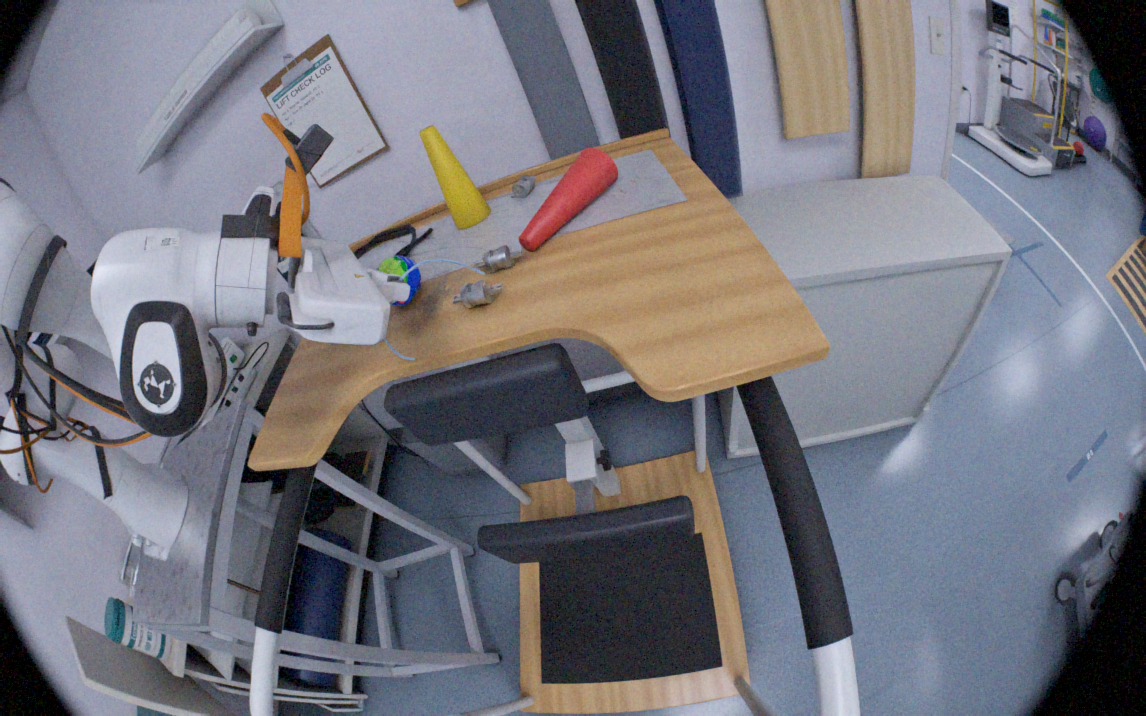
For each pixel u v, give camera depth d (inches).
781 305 12.26
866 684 20.15
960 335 25.32
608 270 16.71
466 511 53.98
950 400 35.49
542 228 19.08
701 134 26.31
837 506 35.98
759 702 15.98
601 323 14.72
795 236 26.80
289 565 14.63
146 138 20.45
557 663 34.16
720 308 13.18
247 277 9.67
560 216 19.40
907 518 30.28
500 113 29.37
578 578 40.89
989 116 58.23
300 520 16.55
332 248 14.99
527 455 57.38
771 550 36.34
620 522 26.88
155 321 7.24
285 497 16.62
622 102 24.75
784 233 27.45
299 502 16.90
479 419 17.98
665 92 27.96
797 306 11.96
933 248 20.44
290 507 16.34
